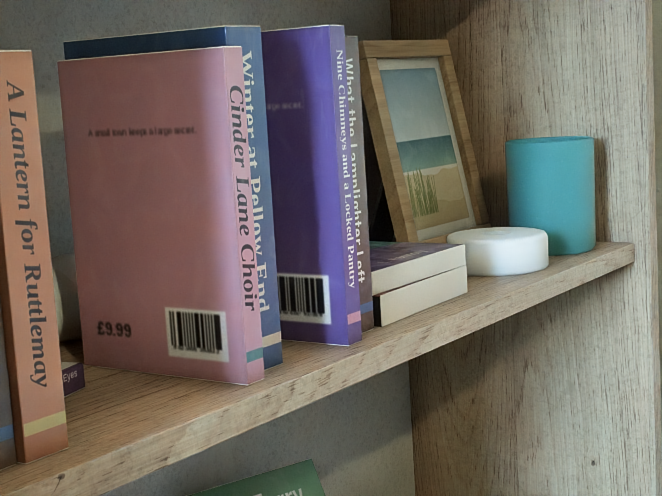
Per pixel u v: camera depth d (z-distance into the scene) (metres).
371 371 0.730
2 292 0.528
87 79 0.690
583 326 1.140
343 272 0.731
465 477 1.240
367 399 1.196
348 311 0.735
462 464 1.240
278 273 0.760
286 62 0.732
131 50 0.691
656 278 1.105
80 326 0.788
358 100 0.760
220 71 0.633
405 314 0.814
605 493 1.152
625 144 1.089
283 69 0.734
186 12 0.955
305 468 1.012
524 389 1.186
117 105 0.680
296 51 0.726
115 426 0.590
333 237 0.731
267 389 0.645
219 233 0.650
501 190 1.168
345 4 1.143
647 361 1.108
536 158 1.036
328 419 1.139
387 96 1.065
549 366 1.166
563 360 1.157
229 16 1.000
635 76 1.075
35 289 0.538
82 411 0.622
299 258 0.748
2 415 0.529
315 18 1.102
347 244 0.732
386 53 1.064
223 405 0.617
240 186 0.645
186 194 0.660
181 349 0.679
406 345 0.763
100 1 0.877
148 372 0.697
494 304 0.865
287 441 1.085
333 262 0.734
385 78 1.067
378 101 1.040
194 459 0.979
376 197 1.198
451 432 1.242
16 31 0.813
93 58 0.685
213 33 0.654
